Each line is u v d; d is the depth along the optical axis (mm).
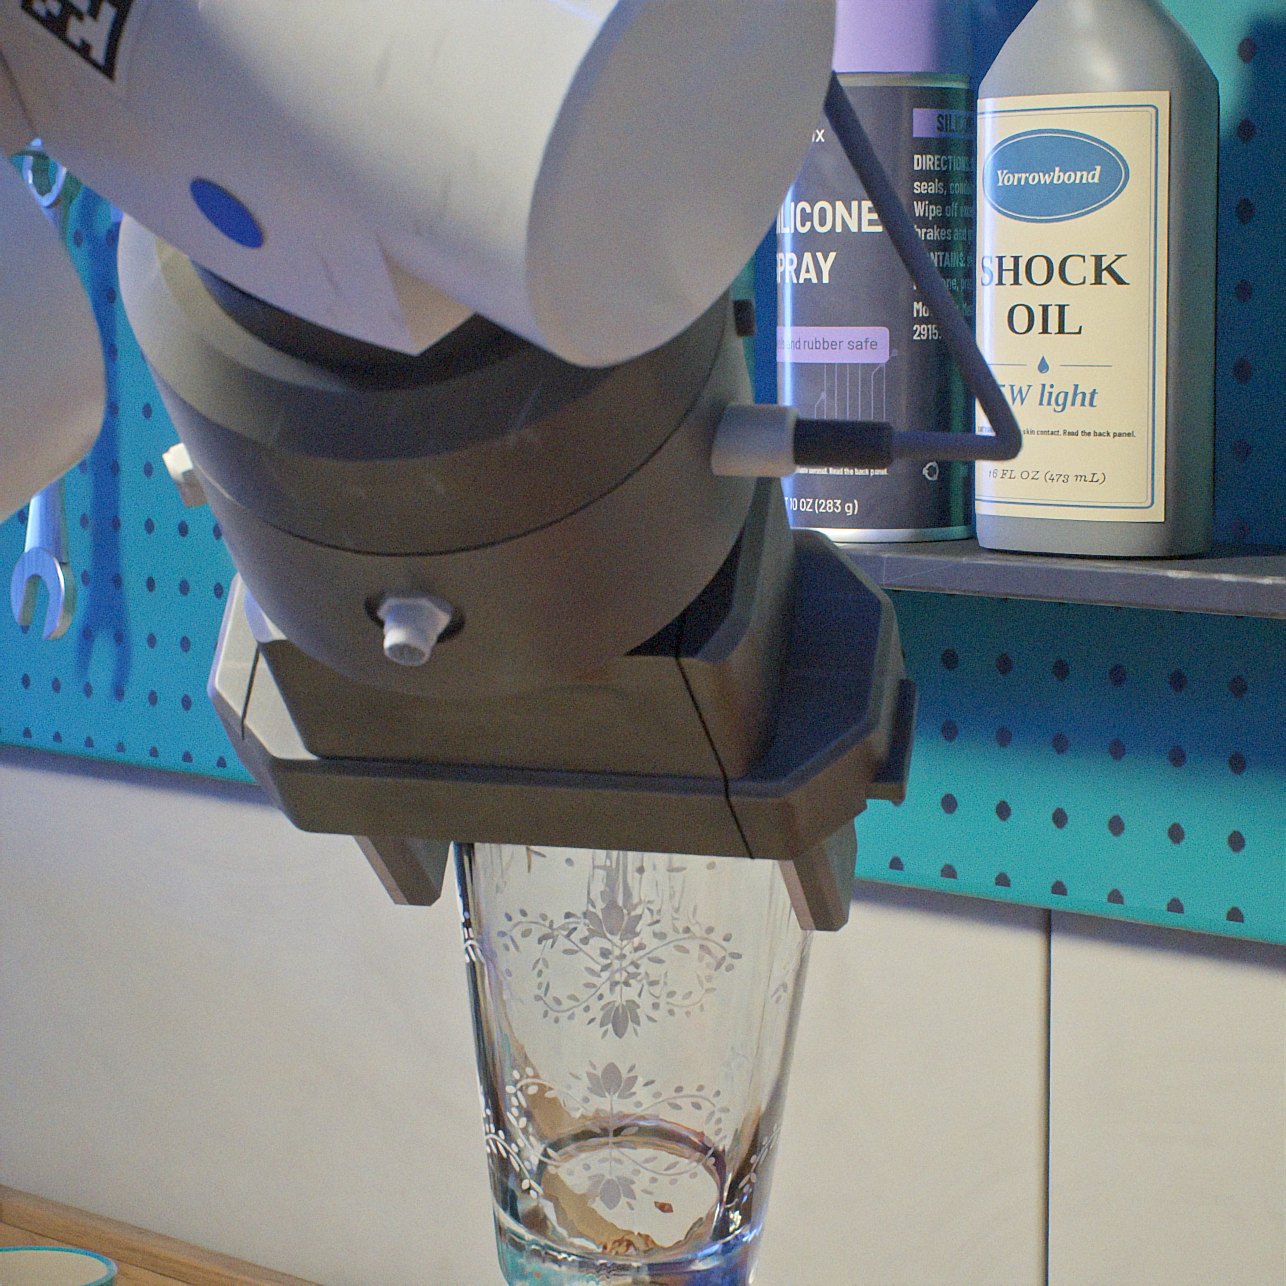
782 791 626
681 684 602
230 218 499
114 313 1642
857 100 1177
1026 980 1308
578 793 634
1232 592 1058
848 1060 1376
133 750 1659
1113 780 1240
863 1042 1369
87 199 1651
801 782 627
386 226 470
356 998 1592
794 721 631
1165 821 1225
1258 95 1173
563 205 452
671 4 451
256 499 544
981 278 1141
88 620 1677
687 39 458
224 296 524
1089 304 1106
